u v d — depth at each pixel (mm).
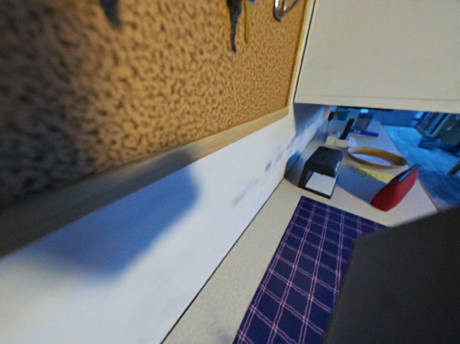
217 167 203
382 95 290
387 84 280
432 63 243
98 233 106
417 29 237
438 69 242
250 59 166
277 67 227
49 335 102
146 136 100
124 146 91
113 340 151
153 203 136
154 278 171
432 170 2438
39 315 94
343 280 61
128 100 86
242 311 260
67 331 111
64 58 62
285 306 265
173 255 186
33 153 64
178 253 193
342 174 648
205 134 146
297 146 673
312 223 421
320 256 341
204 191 196
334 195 527
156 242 155
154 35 86
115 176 87
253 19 149
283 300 272
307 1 227
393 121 4931
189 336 234
